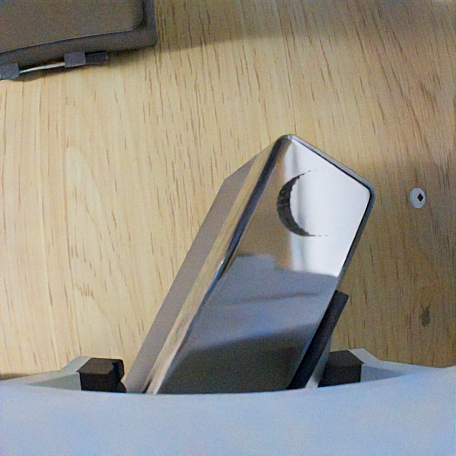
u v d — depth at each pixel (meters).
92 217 0.135
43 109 0.132
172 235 0.141
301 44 0.156
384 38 0.166
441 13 0.177
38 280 0.130
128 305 0.136
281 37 0.154
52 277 0.131
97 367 0.095
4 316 0.126
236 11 0.150
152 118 0.141
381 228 0.159
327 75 0.157
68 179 0.134
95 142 0.136
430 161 0.167
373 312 0.157
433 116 0.170
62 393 0.056
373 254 0.158
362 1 0.165
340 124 0.157
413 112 0.167
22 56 0.117
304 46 0.156
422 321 0.163
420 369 0.078
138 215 0.138
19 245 0.129
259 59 0.151
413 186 0.164
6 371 0.125
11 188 0.129
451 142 0.171
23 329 0.128
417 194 0.162
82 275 0.133
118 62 0.139
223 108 0.147
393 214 0.161
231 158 0.147
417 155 0.166
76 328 0.132
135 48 0.134
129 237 0.137
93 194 0.135
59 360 0.130
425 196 0.166
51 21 0.103
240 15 0.150
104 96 0.137
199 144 0.144
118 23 0.115
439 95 0.172
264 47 0.152
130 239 0.138
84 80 0.136
